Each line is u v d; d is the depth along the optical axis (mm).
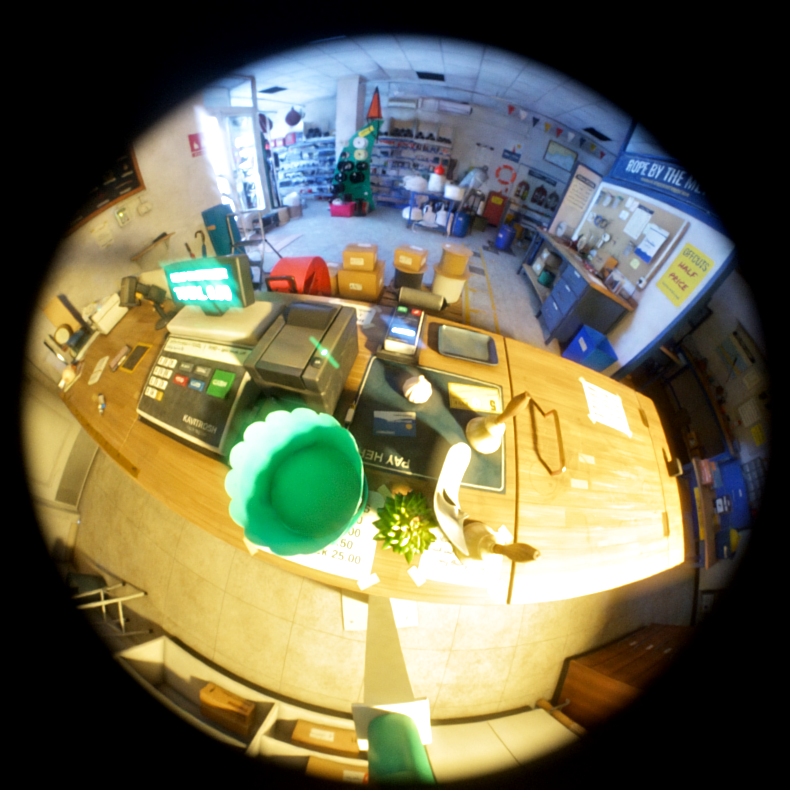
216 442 324
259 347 315
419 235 3374
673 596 719
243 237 2976
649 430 508
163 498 281
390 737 109
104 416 321
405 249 1668
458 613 897
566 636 768
